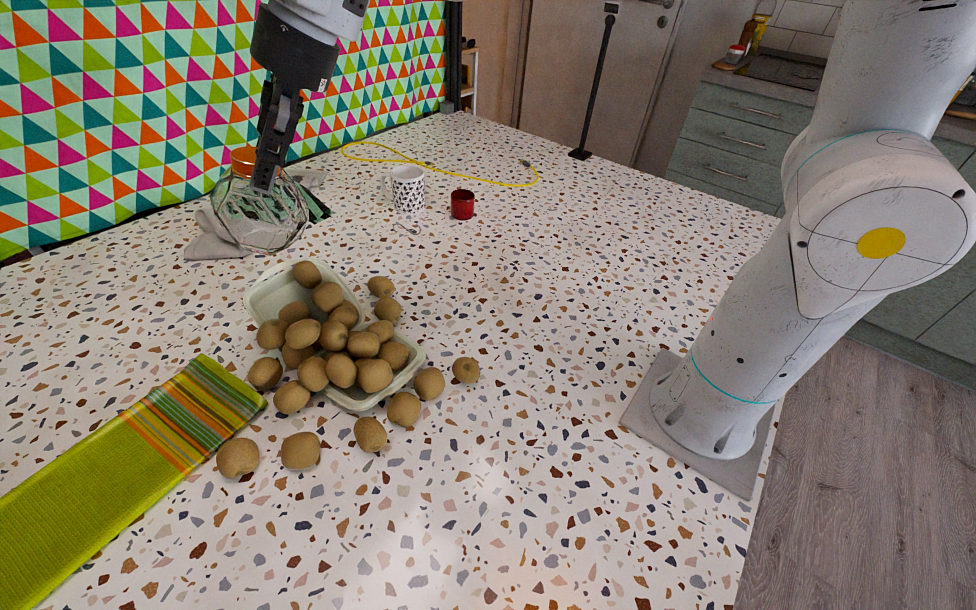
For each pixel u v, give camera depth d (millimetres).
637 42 2102
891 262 347
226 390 605
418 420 614
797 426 1532
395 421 584
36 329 687
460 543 498
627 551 504
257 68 1003
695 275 920
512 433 609
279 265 684
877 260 351
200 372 623
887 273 354
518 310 800
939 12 308
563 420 630
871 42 340
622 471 578
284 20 374
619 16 2090
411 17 1291
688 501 554
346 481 542
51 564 443
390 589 460
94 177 848
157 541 478
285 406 581
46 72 735
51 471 510
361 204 1040
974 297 1506
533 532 513
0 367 630
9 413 578
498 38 2610
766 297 437
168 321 719
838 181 344
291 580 460
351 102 1244
